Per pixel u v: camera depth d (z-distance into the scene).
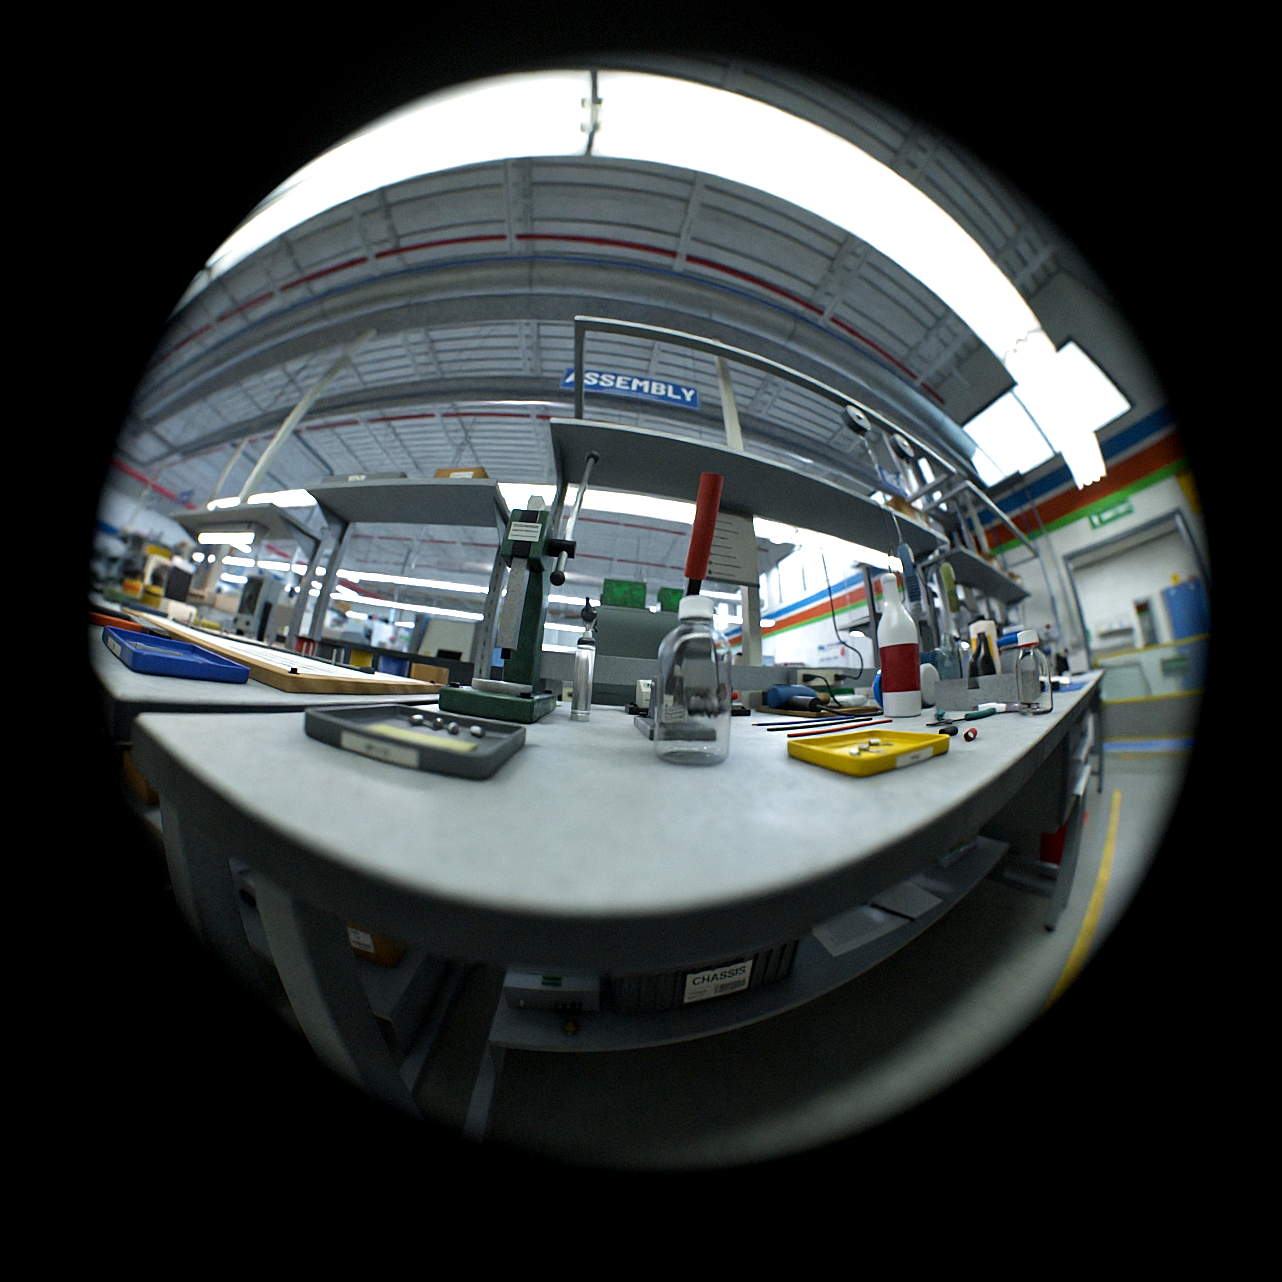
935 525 2.969
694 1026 0.215
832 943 0.361
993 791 0.083
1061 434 0.777
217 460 2.711
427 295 1.315
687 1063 0.210
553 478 6.218
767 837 0.085
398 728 0.160
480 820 0.081
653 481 0.881
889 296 1.783
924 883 0.449
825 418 4.002
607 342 3.159
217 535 0.444
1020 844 0.433
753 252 1.784
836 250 1.497
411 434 4.400
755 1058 0.202
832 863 0.063
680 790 0.142
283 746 0.071
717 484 0.284
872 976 0.344
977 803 0.079
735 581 0.906
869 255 1.234
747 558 0.941
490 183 0.928
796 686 0.695
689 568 0.317
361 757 0.099
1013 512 1.923
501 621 0.390
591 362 3.506
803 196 0.407
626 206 1.240
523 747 0.204
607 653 1.181
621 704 1.139
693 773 0.175
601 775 0.161
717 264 1.840
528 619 0.484
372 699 0.253
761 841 0.082
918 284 1.458
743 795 0.132
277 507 0.478
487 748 0.169
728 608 10.947
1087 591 1.814
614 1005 0.251
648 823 0.100
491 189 0.993
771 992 0.269
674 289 1.577
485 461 5.542
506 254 1.770
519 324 2.420
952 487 1.950
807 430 4.364
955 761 0.124
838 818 0.091
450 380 1.546
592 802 0.117
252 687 0.121
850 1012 0.257
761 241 1.610
